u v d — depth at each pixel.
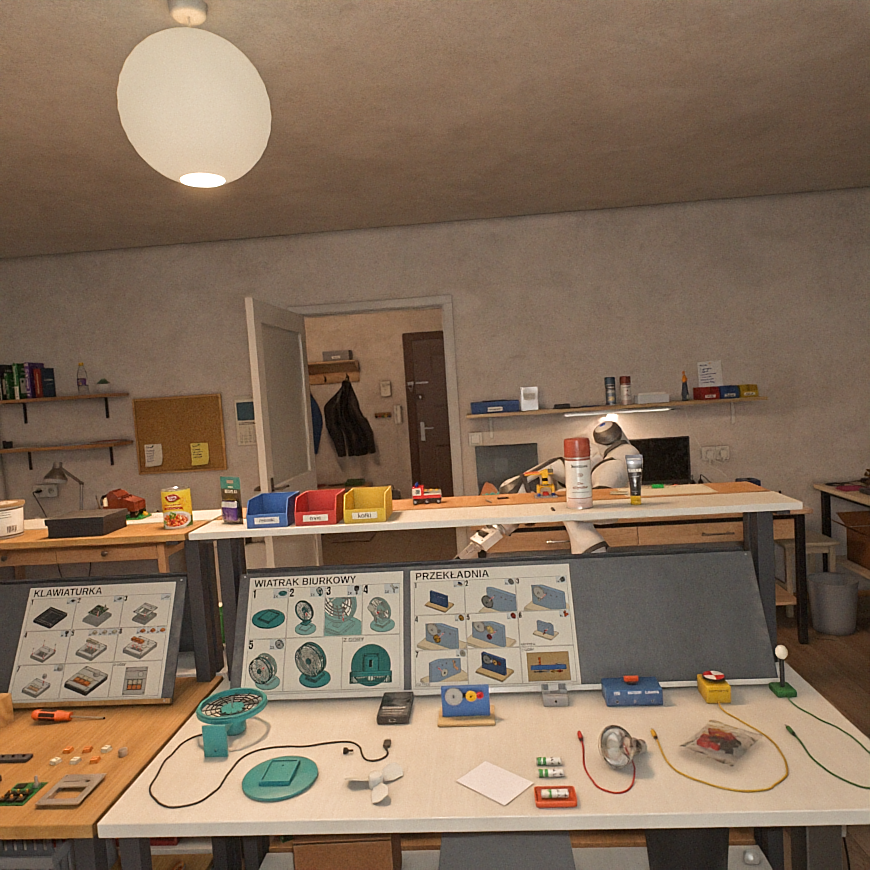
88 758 1.497
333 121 2.611
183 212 3.724
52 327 4.561
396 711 1.575
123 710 1.723
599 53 2.201
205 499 4.573
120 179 3.116
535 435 4.391
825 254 4.190
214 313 4.478
